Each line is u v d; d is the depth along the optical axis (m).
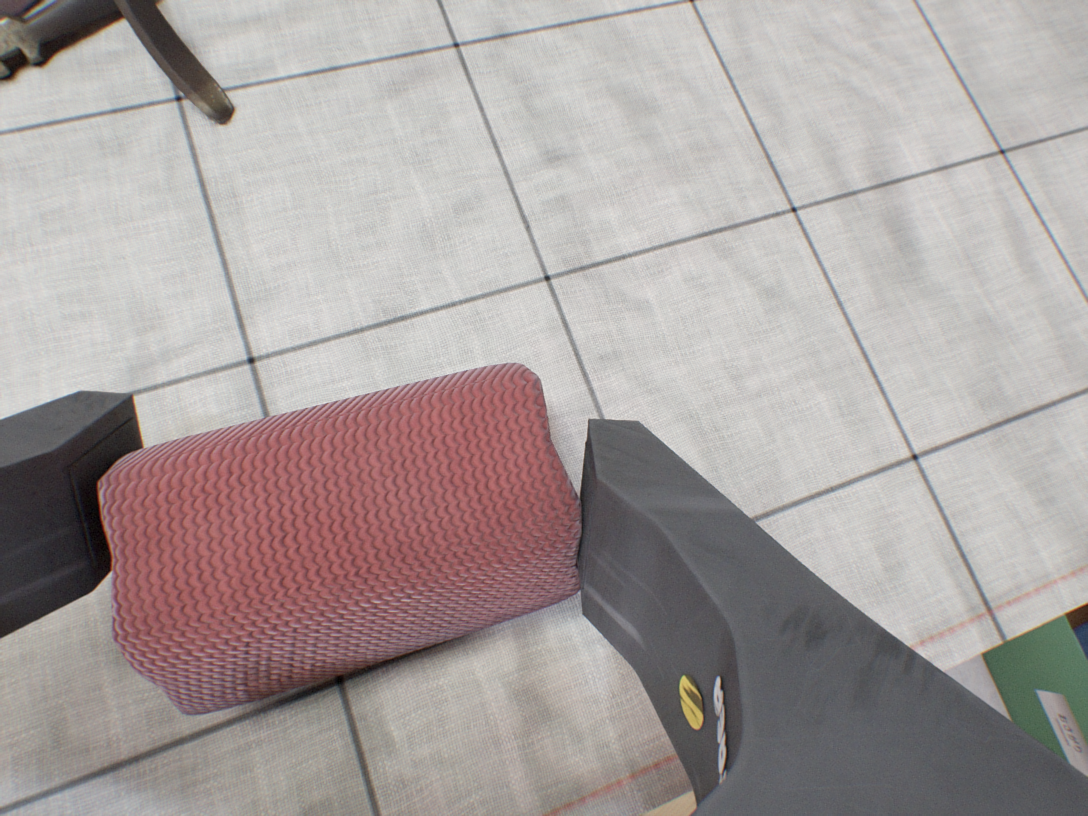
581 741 0.138
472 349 0.158
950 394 0.171
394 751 0.133
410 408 0.109
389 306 0.158
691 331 0.166
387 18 0.179
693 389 0.162
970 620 0.156
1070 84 0.206
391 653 0.114
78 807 0.124
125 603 0.094
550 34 0.185
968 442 0.168
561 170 0.174
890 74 0.198
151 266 0.153
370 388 0.152
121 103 0.163
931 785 0.055
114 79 0.164
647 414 0.159
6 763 0.124
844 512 0.159
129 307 0.150
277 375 0.150
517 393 0.112
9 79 0.160
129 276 0.151
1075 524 0.166
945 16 0.207
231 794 0.127
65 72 0.163
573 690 0.140
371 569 0.100
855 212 0.183
